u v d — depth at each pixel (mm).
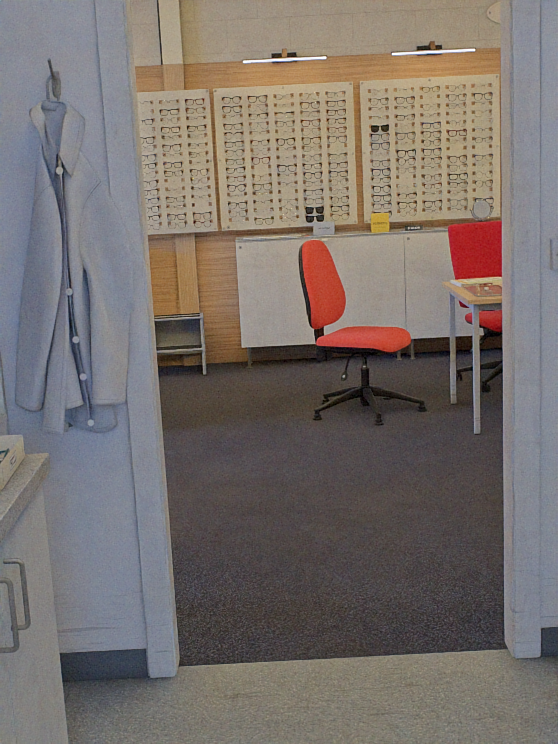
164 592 3032
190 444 5640
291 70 7471
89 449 2957
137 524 2990
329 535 4176
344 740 2705
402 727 2752
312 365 7616
